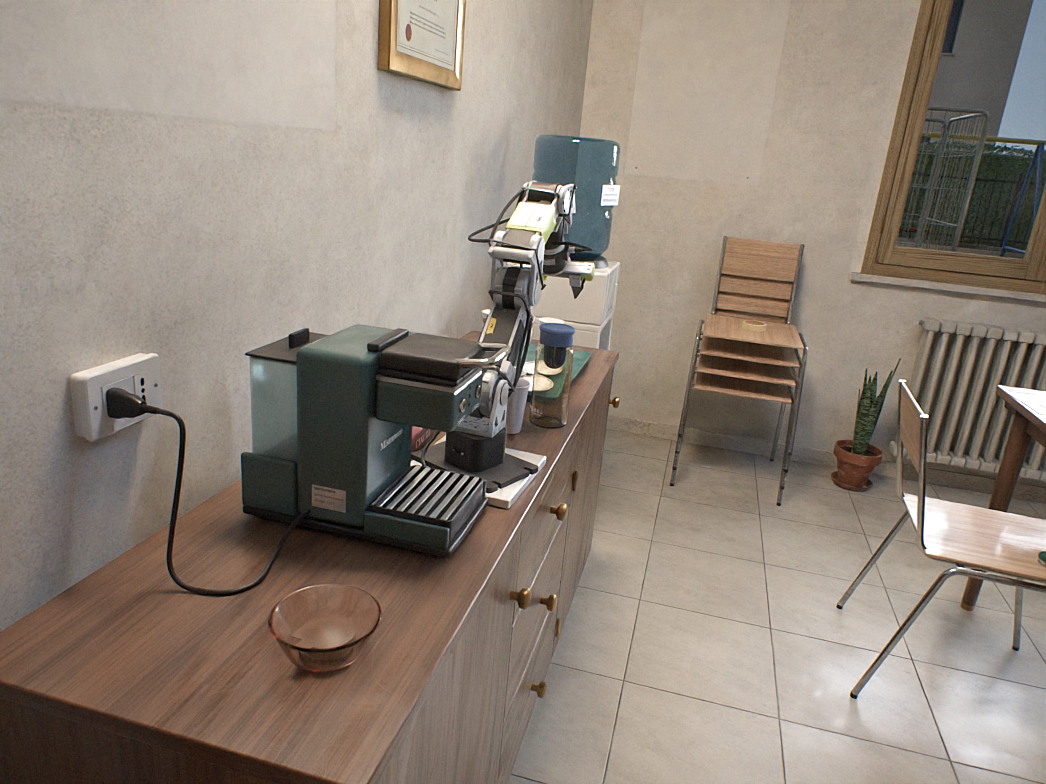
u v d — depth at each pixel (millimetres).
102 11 805
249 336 1162
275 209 1176
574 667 2010
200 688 720
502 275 1260
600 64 3337
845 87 3115
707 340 3213
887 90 3078
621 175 3446
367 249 1512
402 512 979
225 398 1127
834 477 3408
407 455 1109
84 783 725
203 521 1022
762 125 3236
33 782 746
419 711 774
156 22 880
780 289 3295
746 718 1879
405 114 1586
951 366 3192
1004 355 3125
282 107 1152
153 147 907
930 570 2681
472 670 983
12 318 758
